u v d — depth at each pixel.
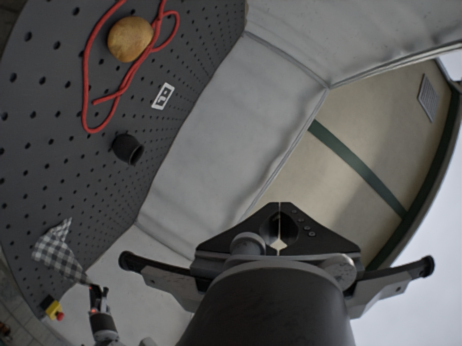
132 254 0.093
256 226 0.112
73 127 0.256
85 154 0.333
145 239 1.065
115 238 0.844
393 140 0.945
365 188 1.026
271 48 0.829
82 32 0.155
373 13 0.269
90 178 0.396
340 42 0.504
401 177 0.993
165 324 0.609
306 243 0.085
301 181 1.039
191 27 0.414
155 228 1.129
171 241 1.141
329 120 0.957
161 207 1.098
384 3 0.214
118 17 0.195
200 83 0.811
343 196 1.045
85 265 0.559
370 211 1.058
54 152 0.231
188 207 1.062
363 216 1.068
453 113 0.751
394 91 0.873
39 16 0.074
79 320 0.372
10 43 0.058
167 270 0.082
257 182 1.011
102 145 0.385
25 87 0.116
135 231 1.067
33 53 0.100
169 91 0.574
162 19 0.294
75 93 0.219
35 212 0.218
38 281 0.242
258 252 0.073
